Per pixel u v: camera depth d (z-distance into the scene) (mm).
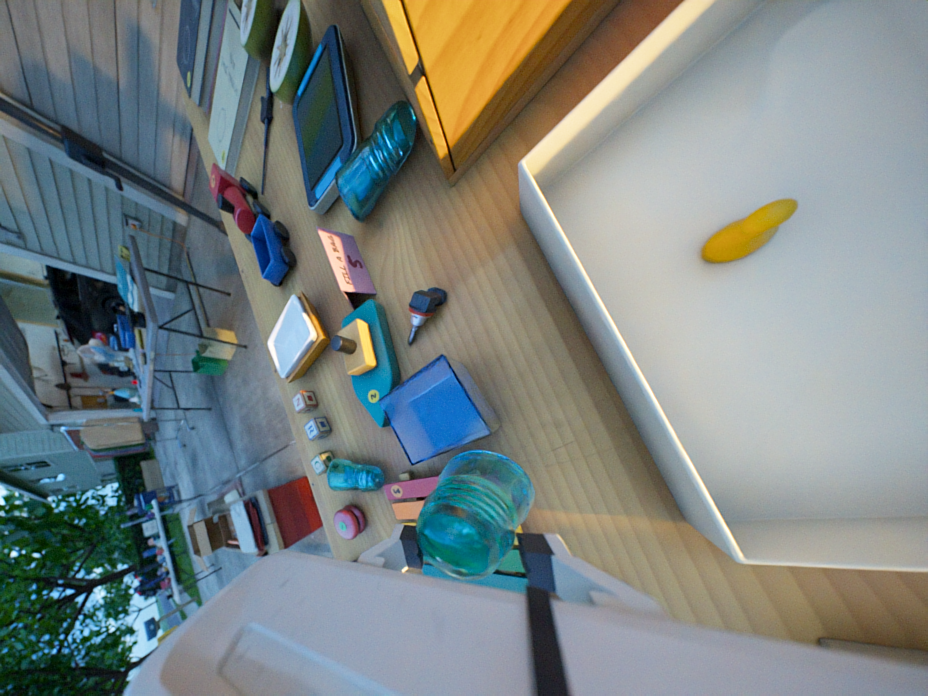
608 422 172
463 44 136
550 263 176
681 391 146
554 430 194
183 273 2972
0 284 5766
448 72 144
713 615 153
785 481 128
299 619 74
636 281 152
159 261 2888
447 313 237
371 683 52
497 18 131
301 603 80
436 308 232
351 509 367
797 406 122
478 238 209
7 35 1496
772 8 112
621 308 158
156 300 4343
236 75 392
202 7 406
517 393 207
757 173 120
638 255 150
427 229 238
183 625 77
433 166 225
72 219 2263
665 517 160
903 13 96
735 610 147
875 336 108
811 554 107
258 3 298
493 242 202
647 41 113
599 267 162
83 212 2244
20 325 5737
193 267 2682
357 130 255
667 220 141
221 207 373
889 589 115
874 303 107
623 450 169
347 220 304
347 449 372
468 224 213
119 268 1575
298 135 302
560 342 183
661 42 115
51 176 1967
